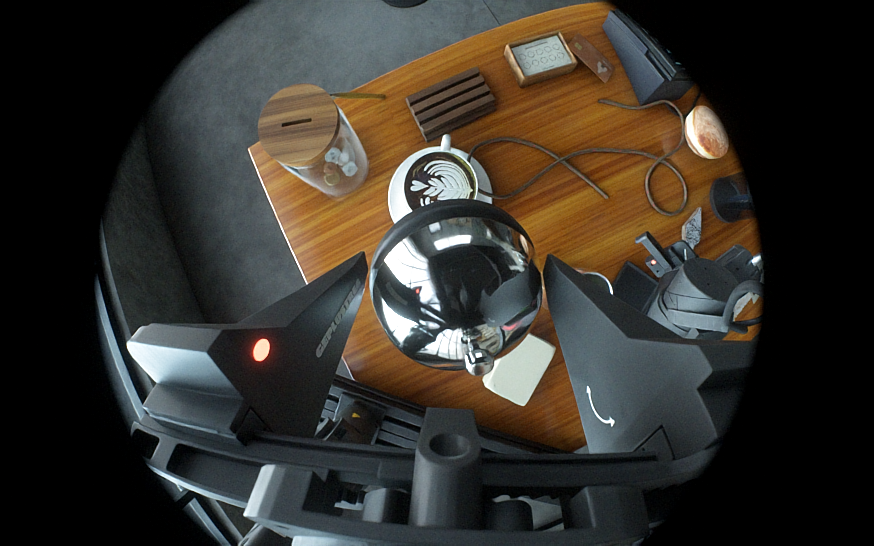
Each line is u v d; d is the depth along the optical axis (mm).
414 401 460
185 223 1437
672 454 52
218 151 1414
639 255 437
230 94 1399
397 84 440
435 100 418
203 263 1442
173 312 1276
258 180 1412
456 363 120
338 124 307
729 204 405
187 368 58
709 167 425
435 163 374
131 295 1076
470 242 107
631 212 435
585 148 433
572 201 438
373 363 460
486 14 1333
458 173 373
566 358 105
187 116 1413
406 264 110
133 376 992
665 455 54
